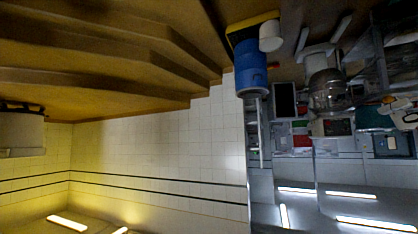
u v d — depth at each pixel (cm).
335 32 162.0
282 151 579.5
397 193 459.2
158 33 129.4
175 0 110.2
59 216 311.0
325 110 153.2
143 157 262.5
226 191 198.7
